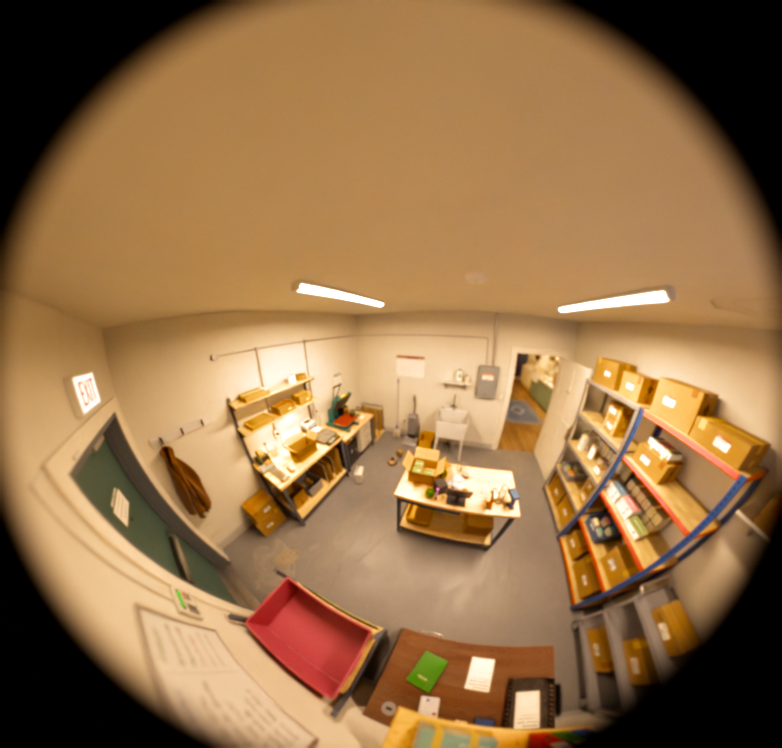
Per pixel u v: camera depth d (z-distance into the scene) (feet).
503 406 9.189
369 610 2.375
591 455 3.725
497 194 0.726
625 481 2.073
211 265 1.275
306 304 5.645
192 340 3.251
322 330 8.894
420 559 4.188
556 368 13.420
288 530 4.917
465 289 3.959
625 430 2.519
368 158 0.540
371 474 8.740
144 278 0.674
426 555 4.325
